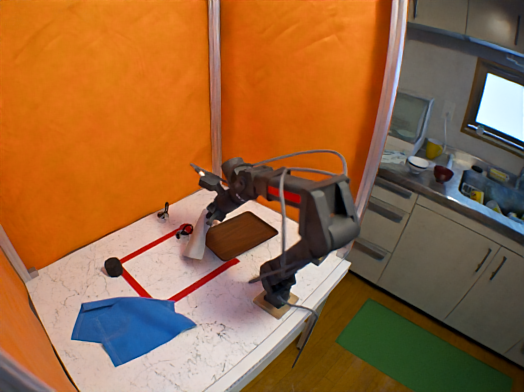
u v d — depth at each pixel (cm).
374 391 109.4
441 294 125.7
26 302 69.5
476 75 115.0
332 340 138.6
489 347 105.6
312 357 130.9
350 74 69.0
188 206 116.2
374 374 117.6
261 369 107.1
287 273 59.1
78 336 64.7
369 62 63.8
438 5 91.4
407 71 147.7
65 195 83.5
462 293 115.2
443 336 128.7
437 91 138.7
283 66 82.9
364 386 112.8
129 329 66.5
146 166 101.7
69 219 87.9
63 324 67.7
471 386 96.0
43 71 62.7
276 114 93.2
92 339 64.4
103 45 70.8
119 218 102.0
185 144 109.9
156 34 80.5
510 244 89.1
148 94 89.3
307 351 134.3
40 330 59.8
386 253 145.6
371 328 141.7
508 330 94.9
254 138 105.7
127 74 80.9
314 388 115.7
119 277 84.0
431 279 128.4
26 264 80.8
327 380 118.7
